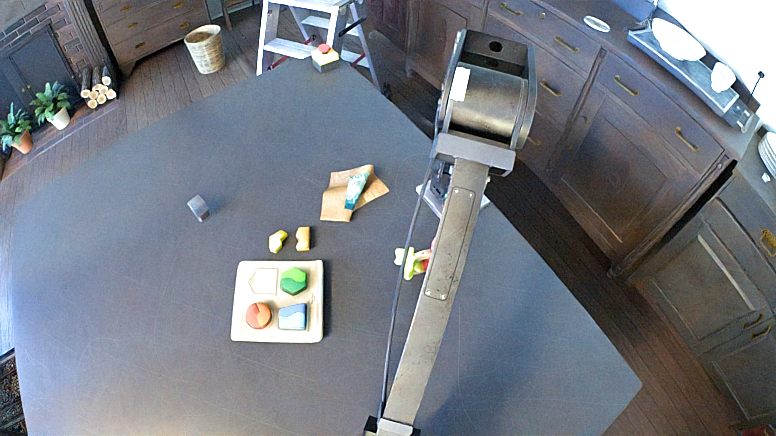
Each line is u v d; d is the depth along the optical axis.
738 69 0.899
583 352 0.670
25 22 1.551
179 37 2.487
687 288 1.150
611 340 1.361
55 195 0.880
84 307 0.692
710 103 0.823
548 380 0.642
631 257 1.334
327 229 0.827
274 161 0.938
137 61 2.571
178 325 0.690
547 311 0.723
